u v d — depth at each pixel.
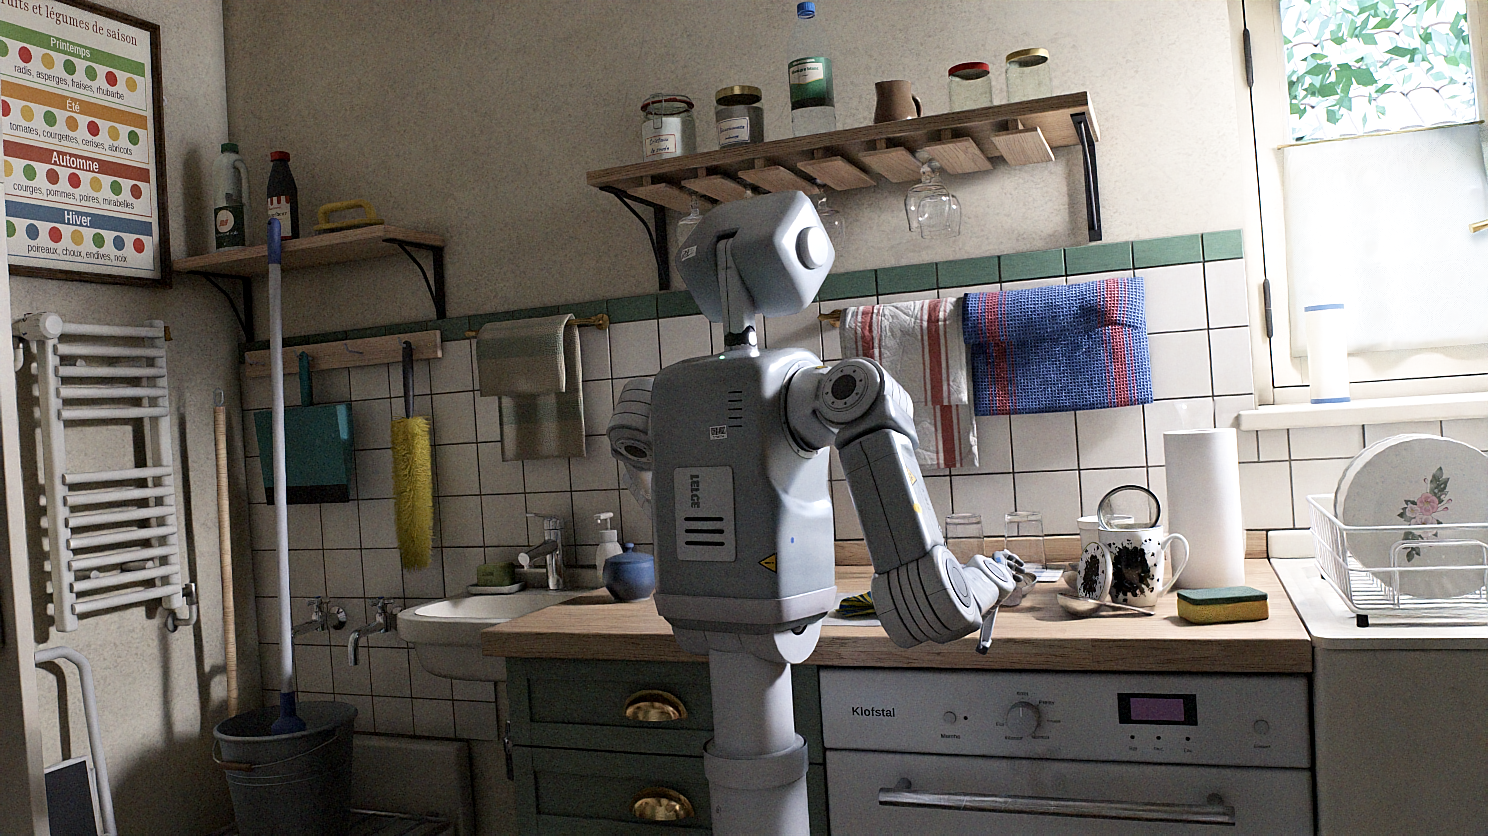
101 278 2.244
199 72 2.532
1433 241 1.941
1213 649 1.246
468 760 2.370
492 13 2.317
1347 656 1.194
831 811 1.453
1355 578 1.488
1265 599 1.319
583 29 2.236
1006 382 1.890
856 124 2.027
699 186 1.902
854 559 2.030
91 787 2.044
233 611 2.402
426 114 2.386
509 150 2.308
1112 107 1.858
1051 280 1.895
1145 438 1.846
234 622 2.535
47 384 2.058
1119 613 1.426
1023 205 1.918
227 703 2.499
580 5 2.237
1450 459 1.317
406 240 2.257
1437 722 1.161
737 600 1.150
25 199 2.106
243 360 2.590
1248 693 1.255
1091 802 1.275
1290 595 1.455
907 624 1.027
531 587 2.289
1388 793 1.181
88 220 2.236
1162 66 1.826
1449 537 1.314
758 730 1.186
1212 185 1.802
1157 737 1.293
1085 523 1.777
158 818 2.302
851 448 1.108
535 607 2.189
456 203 2.361
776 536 1.138
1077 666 1.304
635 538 2.208
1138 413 1.846
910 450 1.111
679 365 1.220
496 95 2.317
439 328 2.374
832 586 1.219
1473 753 1.149
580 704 1.615
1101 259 1.863
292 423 2.434
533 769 1.640
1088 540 1.777
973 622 1.078
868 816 1.434
